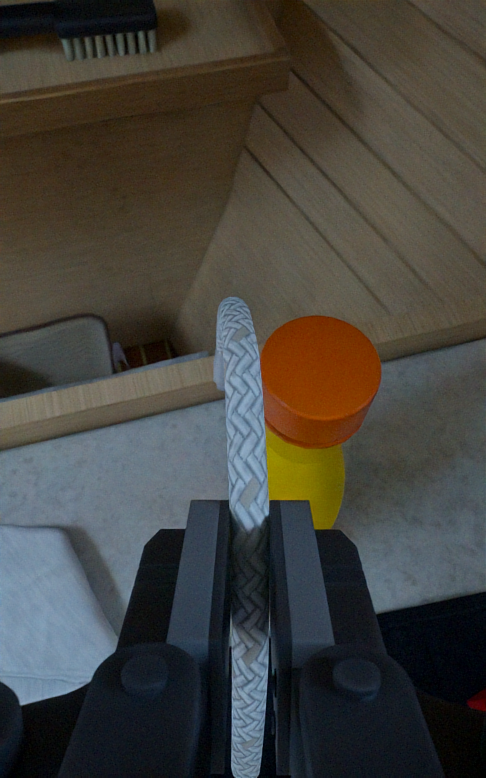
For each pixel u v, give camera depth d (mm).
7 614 289
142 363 1261
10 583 296
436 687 278
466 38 569
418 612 293
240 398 107
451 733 68
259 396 109
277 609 81
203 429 339
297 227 862
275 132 833
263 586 106
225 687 89
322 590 85
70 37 526
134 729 63
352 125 720
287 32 751
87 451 332
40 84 532
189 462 330
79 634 275
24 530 309
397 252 726
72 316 1001
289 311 950
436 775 58
